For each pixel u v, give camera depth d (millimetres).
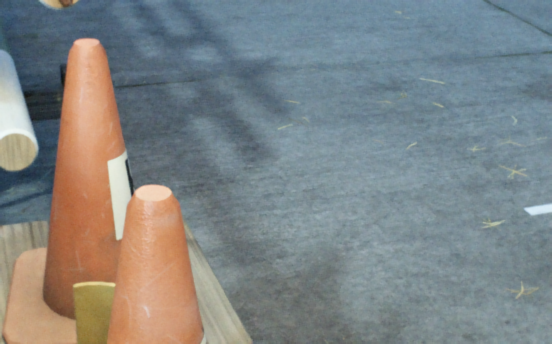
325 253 2356
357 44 3907
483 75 3633
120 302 643
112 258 962
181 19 4119
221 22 4103
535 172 2846
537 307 2170
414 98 3368
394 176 2777
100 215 944
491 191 2715
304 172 2774
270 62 3650
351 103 3294
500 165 2881
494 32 4169
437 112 3256
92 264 958
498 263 2346
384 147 2964
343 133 3050
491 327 2090
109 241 956
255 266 2285
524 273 2307
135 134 2969
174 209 624
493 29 4211
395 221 2524
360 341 2024
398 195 2665
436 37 4053
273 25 4096
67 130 923
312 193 2653
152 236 619
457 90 3465
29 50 3663
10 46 3699
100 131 920
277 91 3368
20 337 944
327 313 2116
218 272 2253
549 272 2316
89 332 904
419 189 2706
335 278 2252
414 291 2214
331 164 2832
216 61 3632
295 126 3085
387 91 3420
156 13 4188
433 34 4091
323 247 2383
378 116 3197
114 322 654
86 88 904
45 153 2812
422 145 2992
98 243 952
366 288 2217
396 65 3688
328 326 2070
